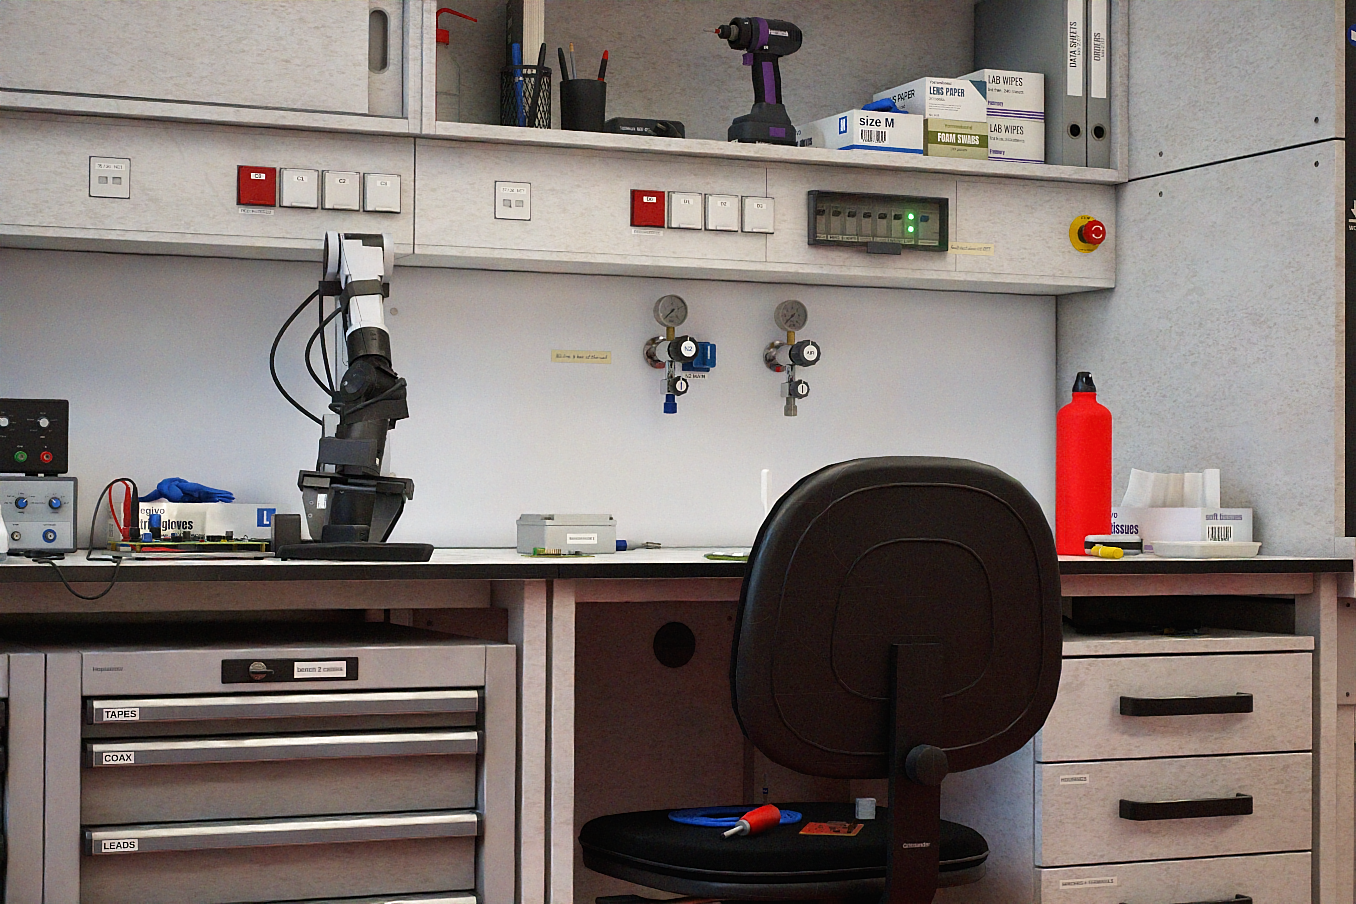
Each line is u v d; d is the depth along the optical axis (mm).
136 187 3361
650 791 3797
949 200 3876
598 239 3635
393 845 2930
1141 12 3944
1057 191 3957
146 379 3543
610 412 3833
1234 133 3712
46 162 3313
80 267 3507
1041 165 3905
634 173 3660
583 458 3814
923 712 2856
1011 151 3953
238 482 3595
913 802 2851
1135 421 3945
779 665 2786
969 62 4212
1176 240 3847
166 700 2795
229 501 3469
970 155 3893
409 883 2937
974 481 2888
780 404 3952
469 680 2946
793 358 3854
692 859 2905
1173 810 3298
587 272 3793
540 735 2982
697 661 3832
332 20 3451
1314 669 3466
